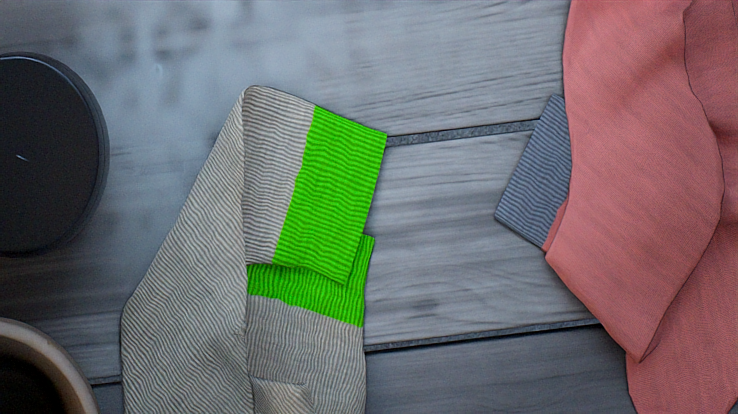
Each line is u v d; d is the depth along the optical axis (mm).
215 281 757
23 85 726
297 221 770
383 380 774
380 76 786
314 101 785
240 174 756
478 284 777
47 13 788
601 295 765
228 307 752
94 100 744
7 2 788
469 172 782
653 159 766
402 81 786
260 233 771
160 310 766
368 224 779
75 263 778
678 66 771
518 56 787
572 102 779
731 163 774
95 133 724
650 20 770
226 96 785
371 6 789
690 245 756
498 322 776
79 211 721
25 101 725
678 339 773
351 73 786
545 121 782
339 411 760
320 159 777
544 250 777
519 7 789
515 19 788
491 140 783
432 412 773
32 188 722
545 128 781
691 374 771
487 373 774
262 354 771
